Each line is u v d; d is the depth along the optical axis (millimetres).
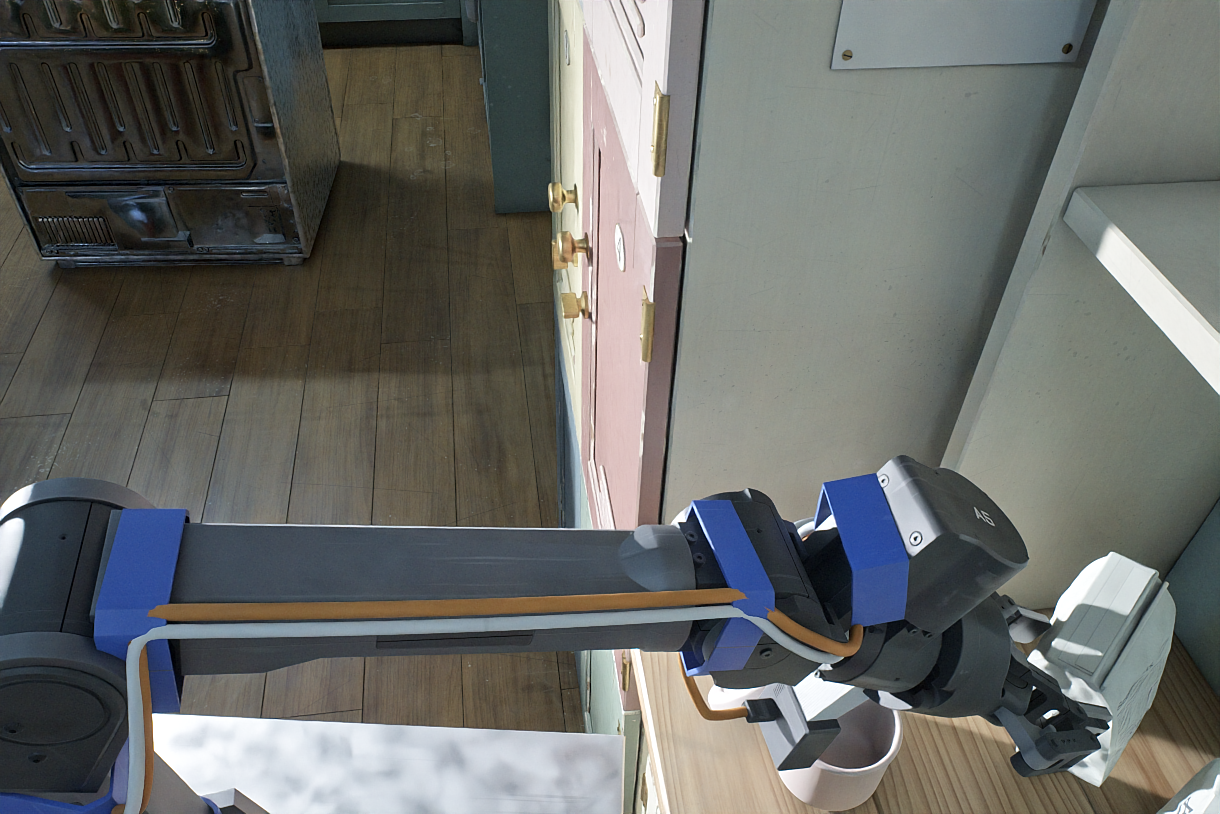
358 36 3857
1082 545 771
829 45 529
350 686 1765
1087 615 582
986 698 493
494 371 2421
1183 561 795
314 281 2685
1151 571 589
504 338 2519
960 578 421
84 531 349
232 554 356
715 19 510
